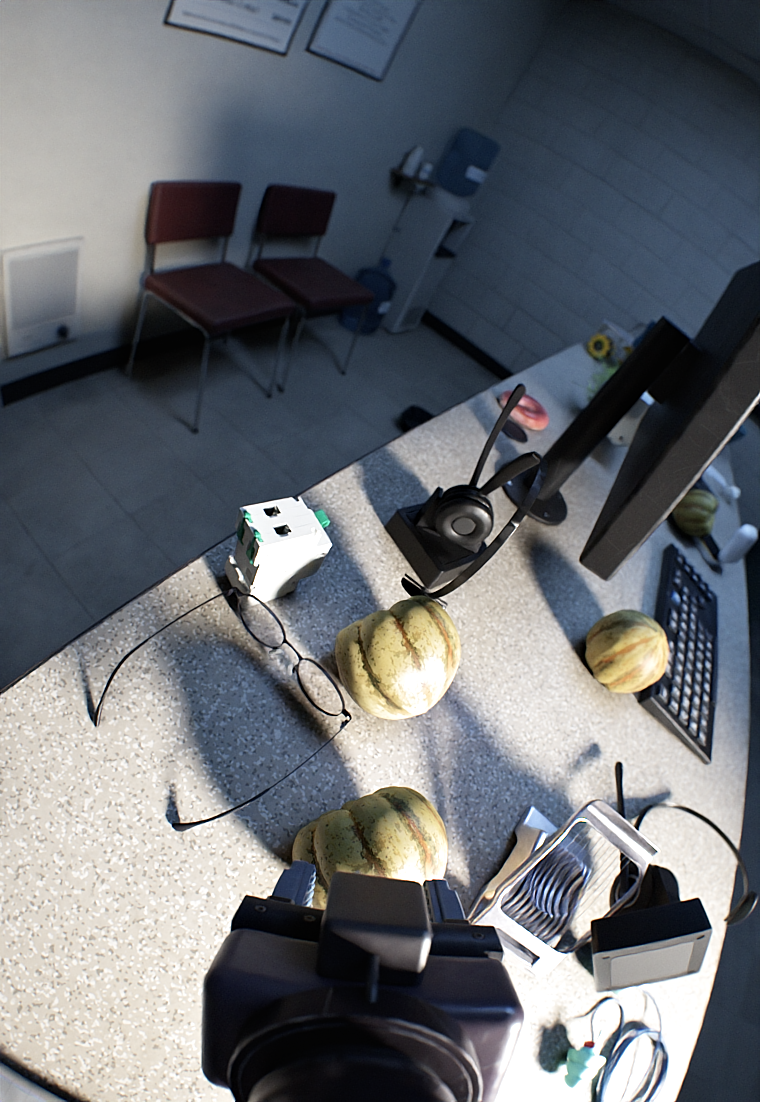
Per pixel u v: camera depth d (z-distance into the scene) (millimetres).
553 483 620
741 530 758
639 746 467
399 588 458
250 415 1933
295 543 335
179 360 1960
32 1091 114
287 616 389
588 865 350
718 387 273
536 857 291
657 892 280
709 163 1816
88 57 719
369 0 1087
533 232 2592
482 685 431
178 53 892
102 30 674
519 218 2584
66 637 1115
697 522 781
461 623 465
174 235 1402
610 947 241
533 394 900
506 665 457
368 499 513
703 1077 917
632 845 297
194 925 228
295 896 163
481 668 442
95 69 766
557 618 531
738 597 808
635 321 2567
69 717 268
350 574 443
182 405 1801
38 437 1412
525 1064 232
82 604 1187
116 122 960
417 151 1984
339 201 2030
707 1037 1031
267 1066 81
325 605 411
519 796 376
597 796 407
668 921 242
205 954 220
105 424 1577
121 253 1379
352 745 347
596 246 2443
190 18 804
